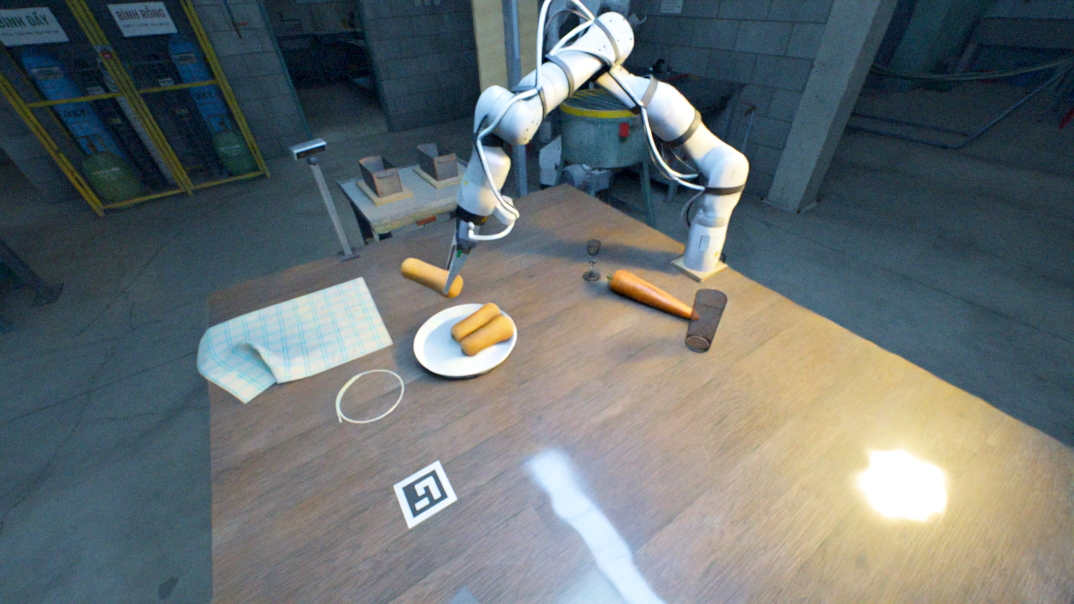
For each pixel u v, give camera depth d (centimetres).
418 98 513.5
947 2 521.8
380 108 622.2
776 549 60.7
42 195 368.1
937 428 75.4
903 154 398.2
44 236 324.4
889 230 286.1
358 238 303.9
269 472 73.2
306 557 62.0
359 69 798.1
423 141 484.8
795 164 298.9
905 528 62.3
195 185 377.8
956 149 403.7
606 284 114.1
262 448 77.1
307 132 470.0
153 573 132.6
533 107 65.1
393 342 98.6
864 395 81.7
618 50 77.4
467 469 72.3
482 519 65.5
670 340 95.9
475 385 87.3
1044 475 67.9
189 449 168.2
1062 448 71.5
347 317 106.5
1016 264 249.2
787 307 103.7
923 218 297.8
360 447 76.5
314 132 531.3
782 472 69.9
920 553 59.6
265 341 100.2
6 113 334.0
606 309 105.6
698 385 85.2
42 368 208.2
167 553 137.2
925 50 554.0
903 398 80.9
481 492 69.0
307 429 80.0
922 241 273.4
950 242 271.2
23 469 163.7
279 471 73.3
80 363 210.1
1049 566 57.8
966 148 404.9
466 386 87.1
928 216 299.9
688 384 85.5
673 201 331.4
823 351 91.5
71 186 375.8
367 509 67.4
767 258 263.9
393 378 89.6
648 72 358.0
